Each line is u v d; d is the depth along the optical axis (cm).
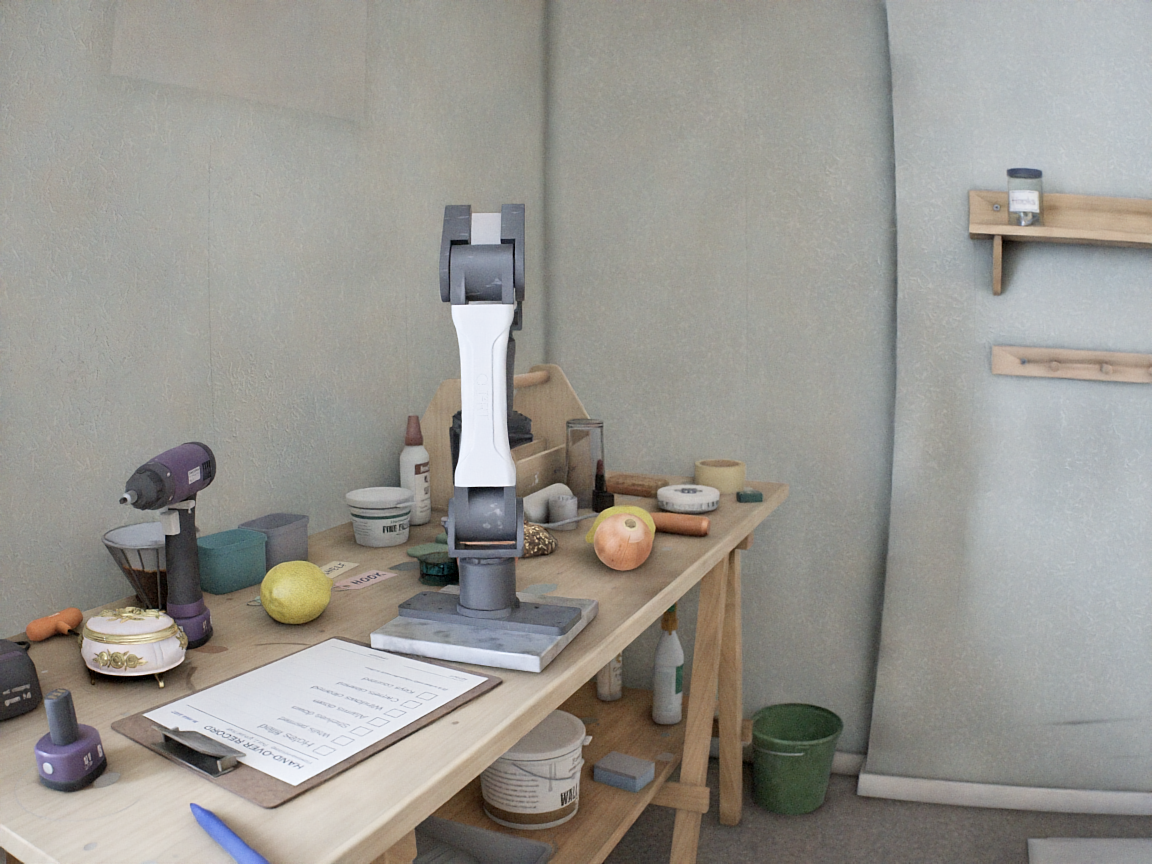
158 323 123.4
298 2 142.5
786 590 221.2
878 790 205.8
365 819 64.4
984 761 195.6
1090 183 171.1
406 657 96.9
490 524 102.4
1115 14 161.8
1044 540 185.2
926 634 198.6
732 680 185.0
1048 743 188.8
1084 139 170.1
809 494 216.0
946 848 180.2
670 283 223.0
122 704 81.0
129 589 120.2
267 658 95.8
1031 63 172.1
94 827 58.7
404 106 174.4
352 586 122.4
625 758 165.8
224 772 69.1
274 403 147.8
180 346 127.8
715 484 182.0
